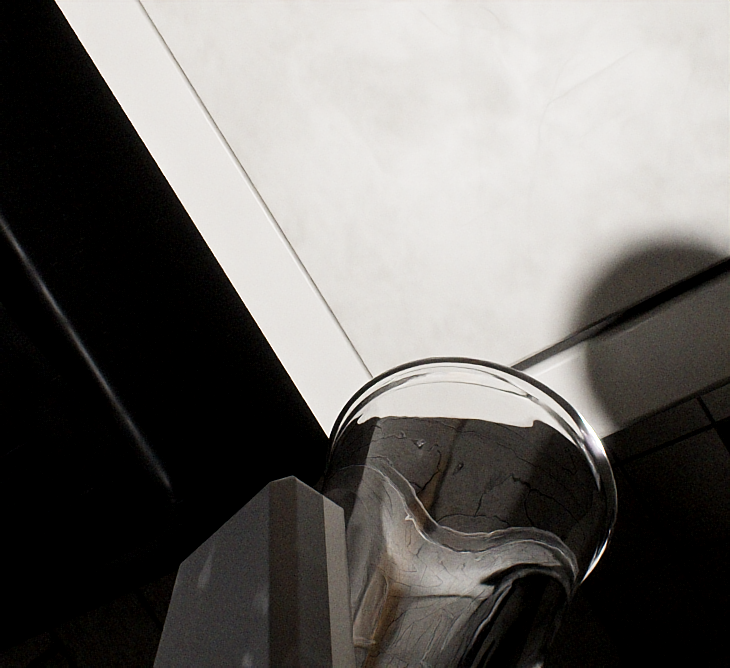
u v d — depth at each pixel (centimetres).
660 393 23.8
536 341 24.4
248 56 25.1
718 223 22.0
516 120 23.0
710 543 121.6
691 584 124.1
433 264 24.9
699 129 21.6
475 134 23.5
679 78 21.4
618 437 122.0
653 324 23.4
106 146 64.1
